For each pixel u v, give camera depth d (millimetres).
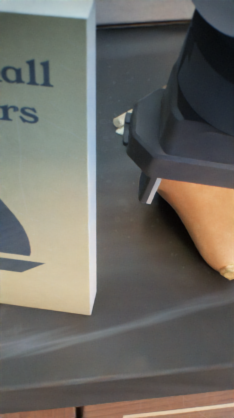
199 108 565
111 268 698
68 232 613
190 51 550
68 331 661
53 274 644
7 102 543
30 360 645
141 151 628
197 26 534
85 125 547
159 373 642
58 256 631
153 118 631
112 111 810
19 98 539
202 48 534
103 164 768
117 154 776
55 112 543
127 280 691
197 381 653
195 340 658
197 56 542
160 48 868
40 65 520
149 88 830
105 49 866
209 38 523
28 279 652
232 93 537
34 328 663
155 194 747
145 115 631
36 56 516
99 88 829
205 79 545
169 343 656
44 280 650
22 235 621
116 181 756
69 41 506
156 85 833
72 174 576
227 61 521
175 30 887
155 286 688
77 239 616
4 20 502
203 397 691
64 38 505
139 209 737
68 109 540
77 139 555
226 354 651
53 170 576
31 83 530
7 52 517
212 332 663
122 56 859
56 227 611
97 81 836
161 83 835
